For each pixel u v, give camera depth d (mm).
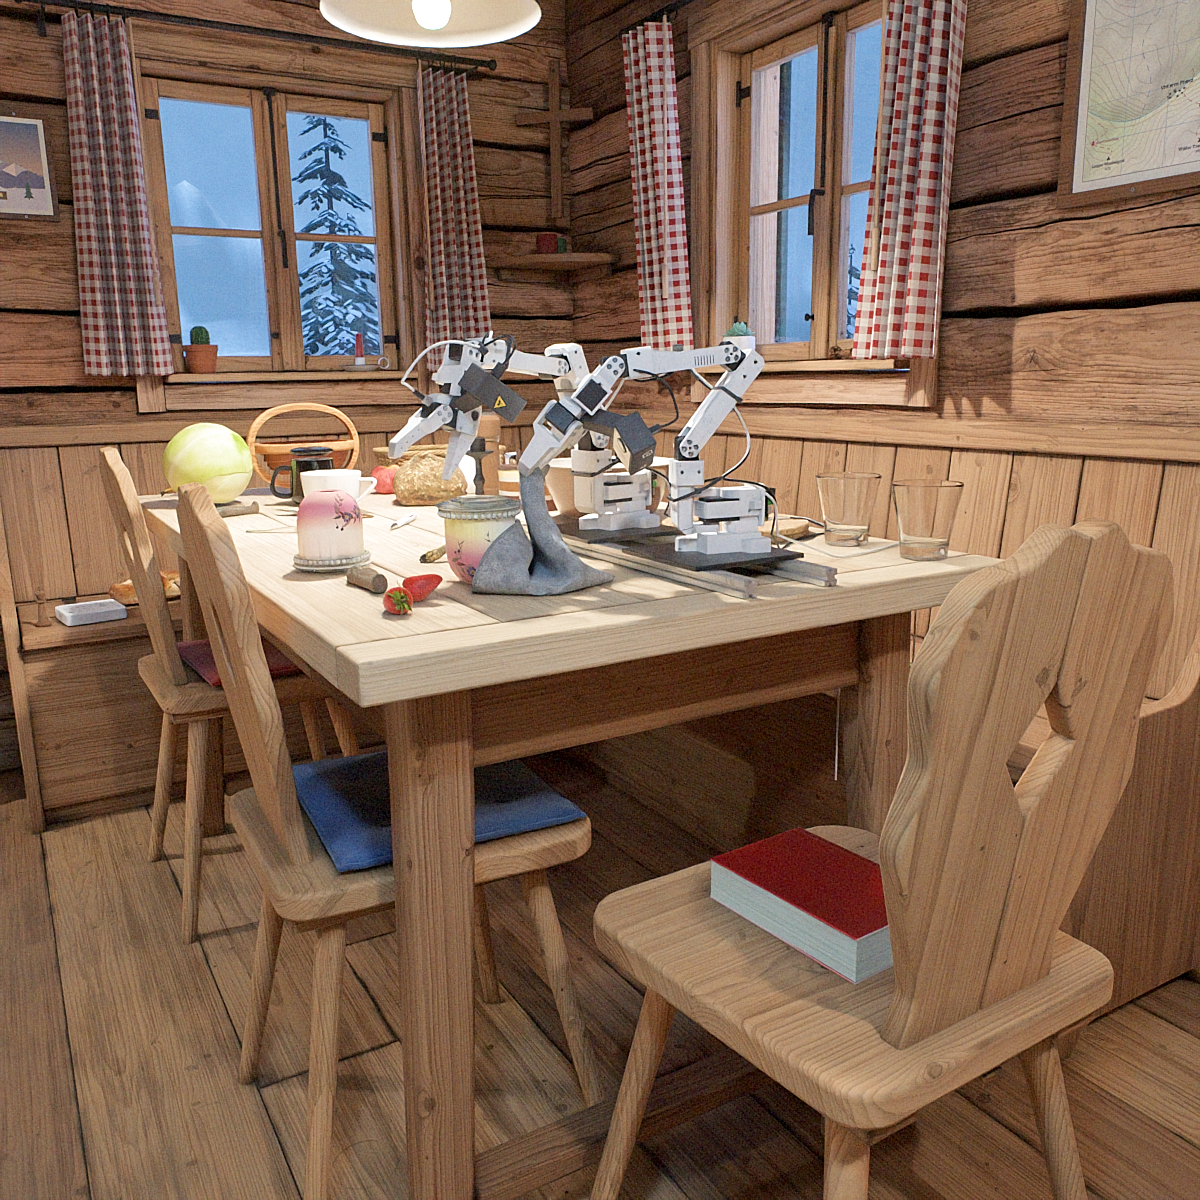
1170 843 1563
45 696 2321
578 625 1003
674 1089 1299
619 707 1173
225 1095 1478
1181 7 1597
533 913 1302
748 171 2621
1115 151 1715
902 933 795
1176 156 1631
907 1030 837
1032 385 1914
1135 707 865
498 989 1678
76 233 2528
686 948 997
